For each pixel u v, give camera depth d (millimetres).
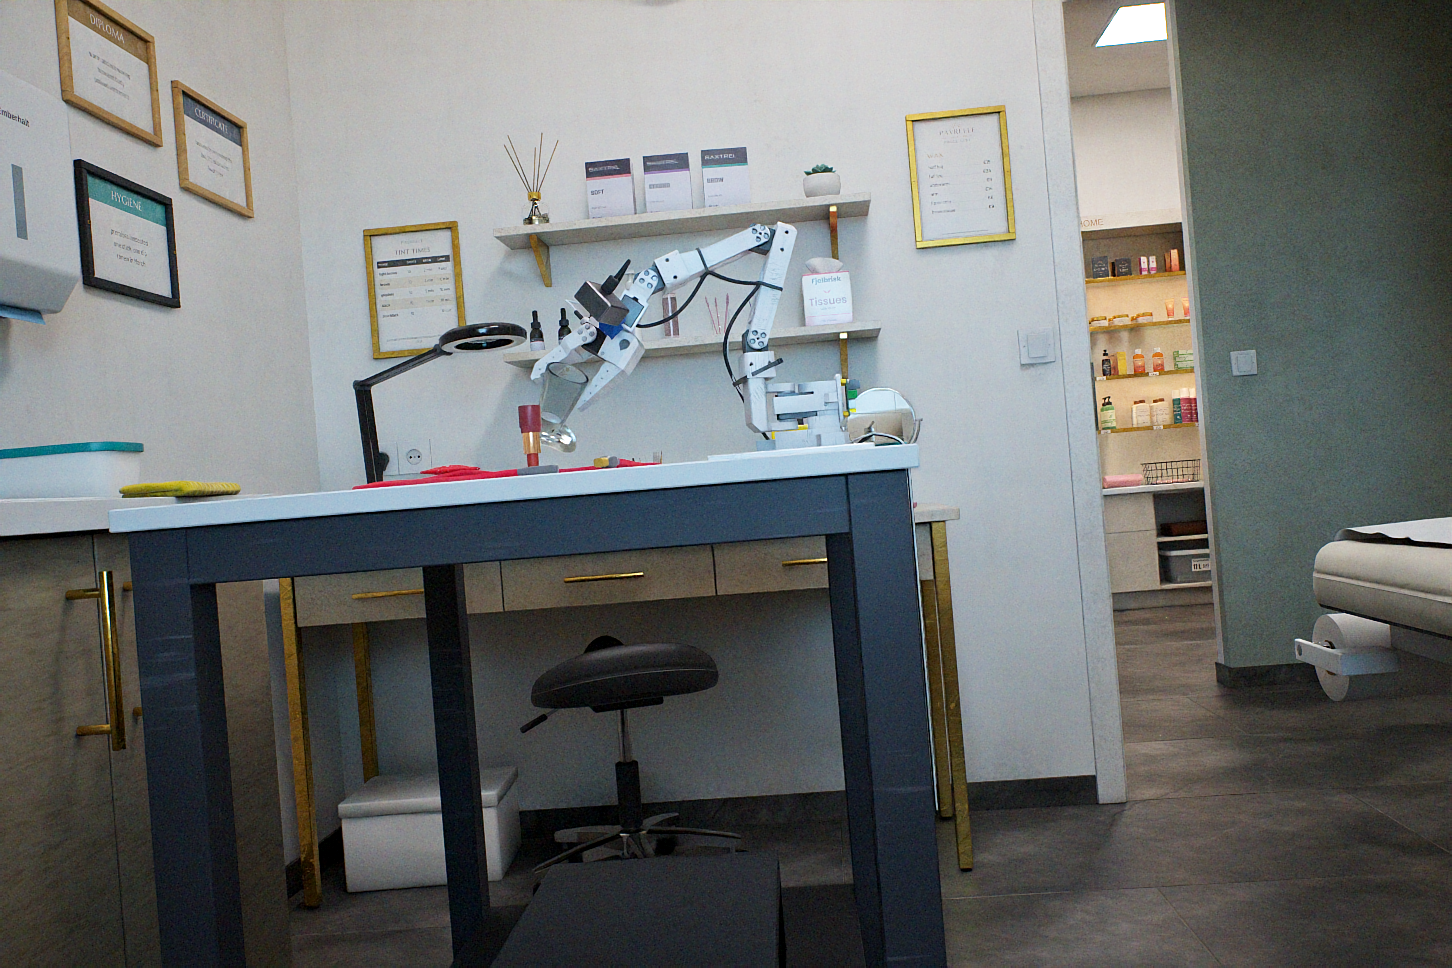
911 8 2959
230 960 1016
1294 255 4175
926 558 2511
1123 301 6764
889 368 2964
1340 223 4164
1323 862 2391
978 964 2037
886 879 969
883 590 970
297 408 2966
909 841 968
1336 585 1305
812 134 2977
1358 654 1343
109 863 1159
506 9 3032
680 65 3000
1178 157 4299
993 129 2938
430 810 2694
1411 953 1943
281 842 1516
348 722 3061
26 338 1956
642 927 1301
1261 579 4183
